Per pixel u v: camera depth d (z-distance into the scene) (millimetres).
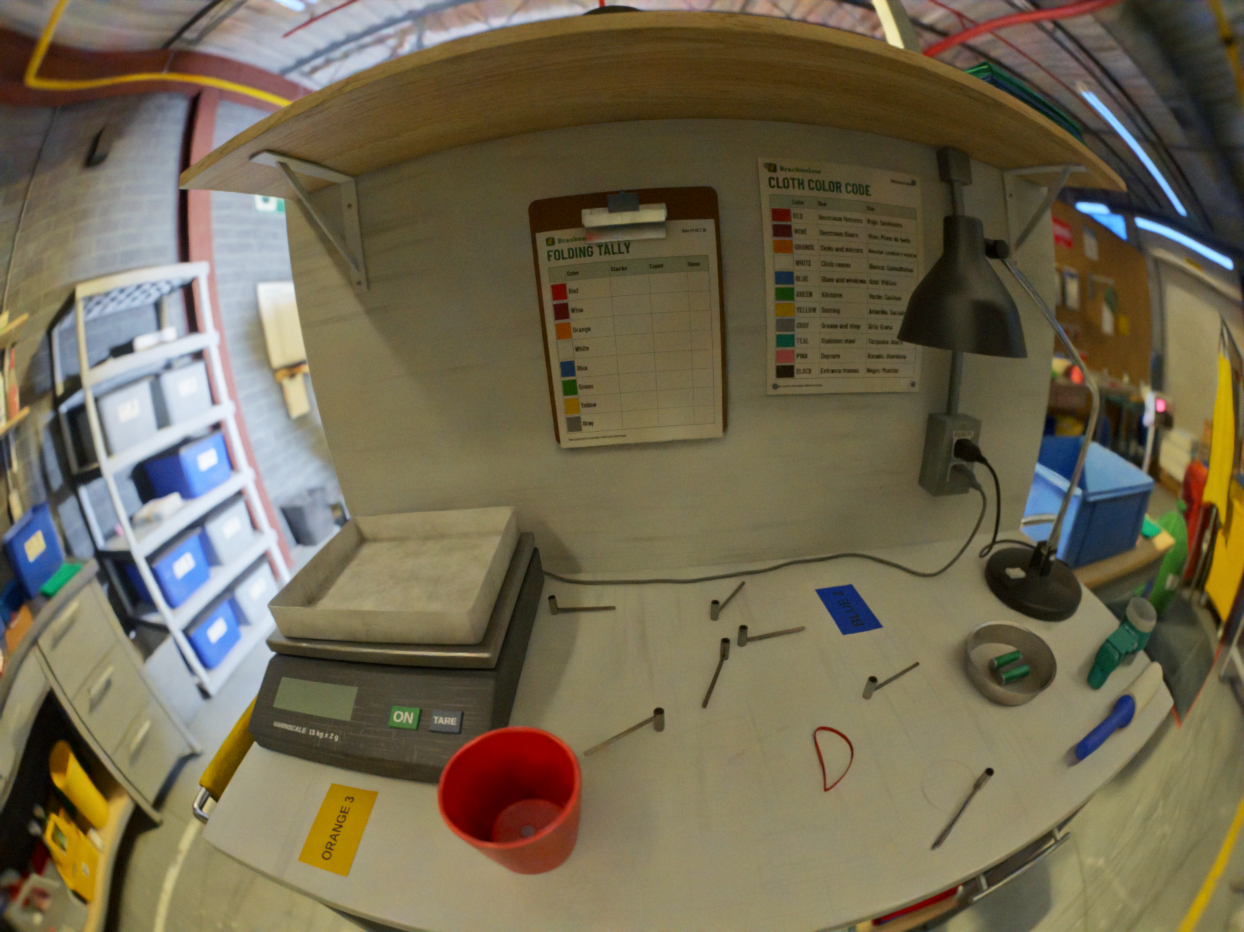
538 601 615
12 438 595
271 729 373
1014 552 554
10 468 590
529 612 562
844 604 562
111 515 1320
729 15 224
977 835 235
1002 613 477
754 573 654
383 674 420
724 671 489
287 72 1812
